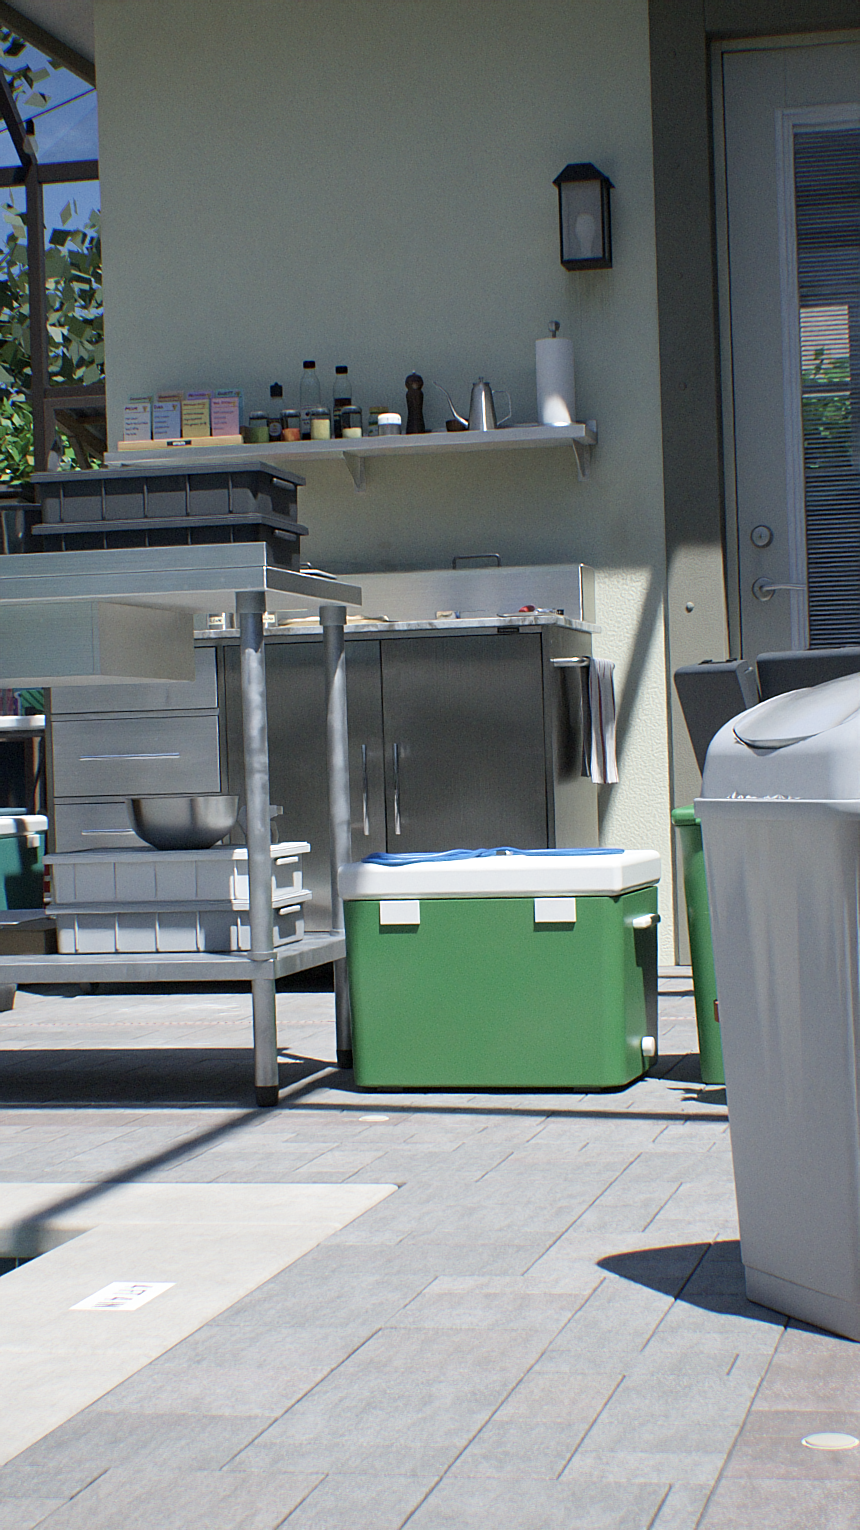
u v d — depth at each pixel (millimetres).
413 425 7456
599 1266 3157
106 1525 2149
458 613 7103
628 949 4760
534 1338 2783
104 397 11046
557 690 6821
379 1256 3267
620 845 7434
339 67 7578
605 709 7084
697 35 7343
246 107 7637
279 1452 2358
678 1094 4687
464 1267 3180
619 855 4830
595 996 4710
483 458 7503
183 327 7684
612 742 7140
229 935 4874
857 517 10206
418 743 6798
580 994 4716
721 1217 3457
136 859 4895
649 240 7398
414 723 6800
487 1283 3080
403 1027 4803
